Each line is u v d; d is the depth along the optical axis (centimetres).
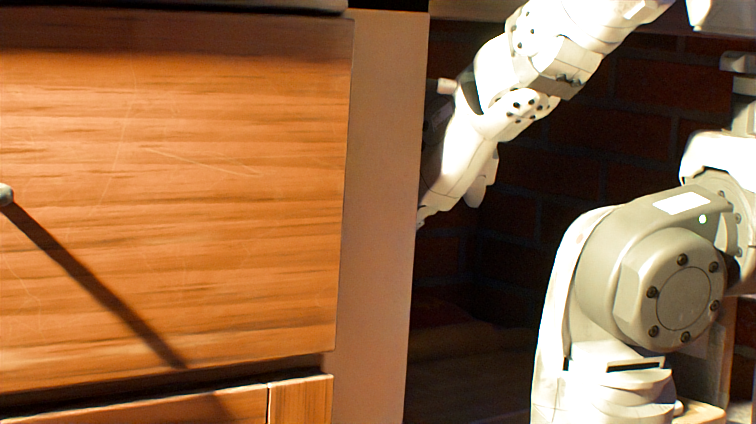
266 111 88.6
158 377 89.0
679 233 97.6
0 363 79.4
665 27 115.3
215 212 87.4
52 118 79.2
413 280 178.1
